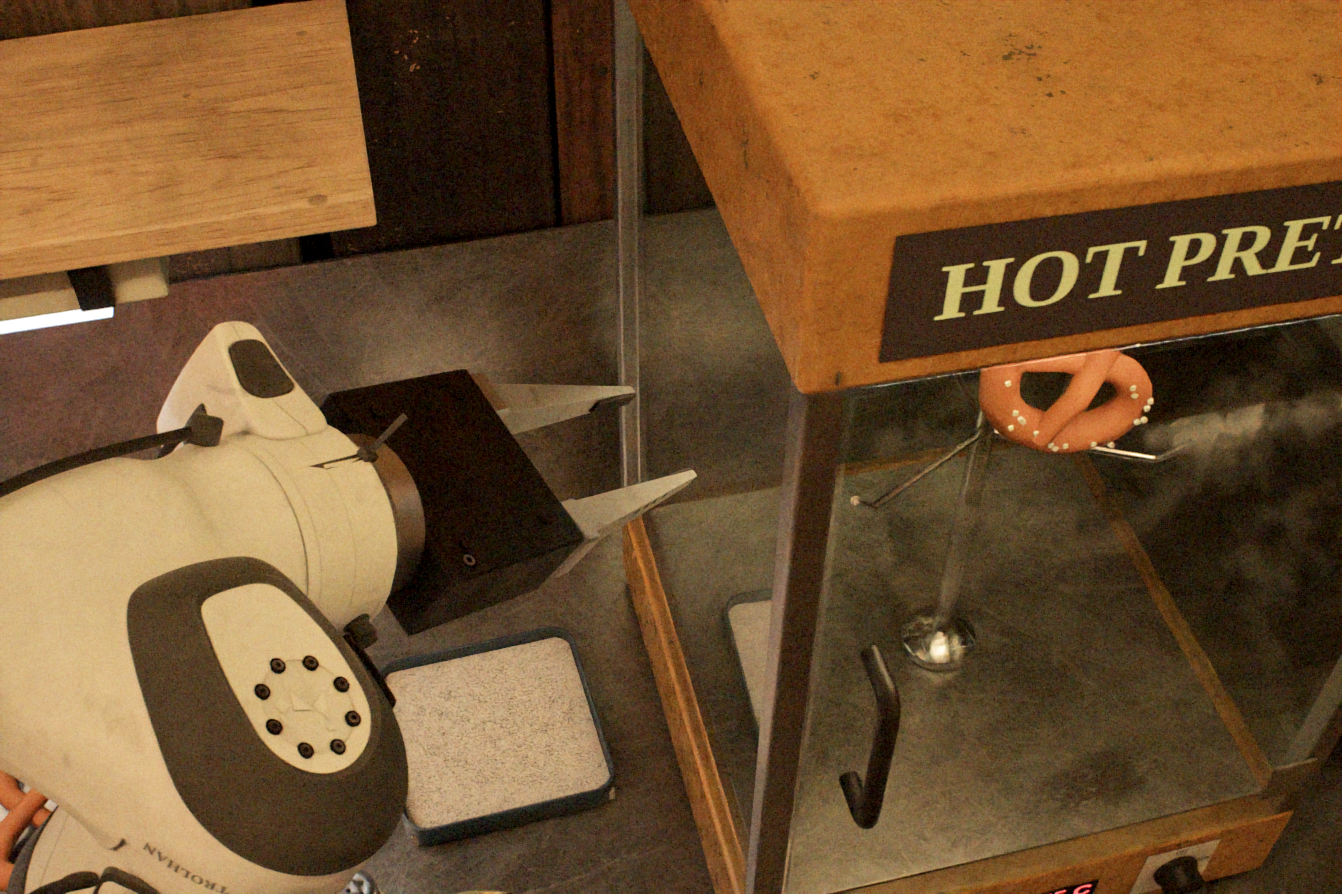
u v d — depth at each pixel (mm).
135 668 446
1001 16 654
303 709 457
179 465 518
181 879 444
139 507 482
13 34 930
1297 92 615
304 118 860
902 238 567
